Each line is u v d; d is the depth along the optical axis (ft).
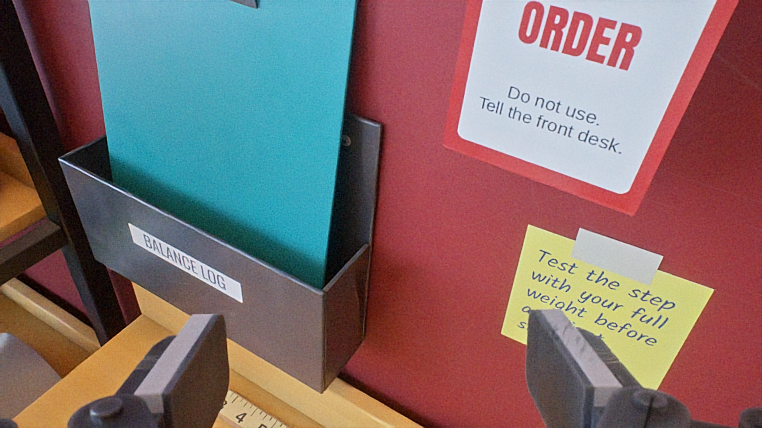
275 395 1.906
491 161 0.842
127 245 1.587
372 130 1.144
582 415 0.336
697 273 0.956
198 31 1.215
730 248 0.903
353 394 1.685
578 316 1.141
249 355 1.845
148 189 1.554
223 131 1.305
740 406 1.055
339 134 1.137
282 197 1.297
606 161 0.748
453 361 1.440
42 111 1.734
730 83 0.779
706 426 0.314
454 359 1.434
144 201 1.405
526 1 0.694
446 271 1.276
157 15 1.258
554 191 1.016
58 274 2.687
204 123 1.327
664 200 0.918
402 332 1.489
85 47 1.552
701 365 1.051
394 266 1.362
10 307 2.947
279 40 1.115
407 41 1.010
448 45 0.971
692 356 1.051
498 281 1.208
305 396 1.790
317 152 1.186
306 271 1.361
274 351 1.462
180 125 1.374
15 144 1.976
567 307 1.144
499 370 1.364
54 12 1.540
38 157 1.782
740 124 0.800
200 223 1.498
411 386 1.605
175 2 1.214
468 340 1.365
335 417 1.758
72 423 0.299
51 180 1.852
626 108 0.699
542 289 1.153
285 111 1.184
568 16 0.678
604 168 0.755
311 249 1.320
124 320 2.423
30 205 1.954
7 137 2.005
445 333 1.397
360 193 1.263
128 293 2.353
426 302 1.371
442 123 1.065
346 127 1.177
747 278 0.915
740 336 0.978
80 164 1.579
